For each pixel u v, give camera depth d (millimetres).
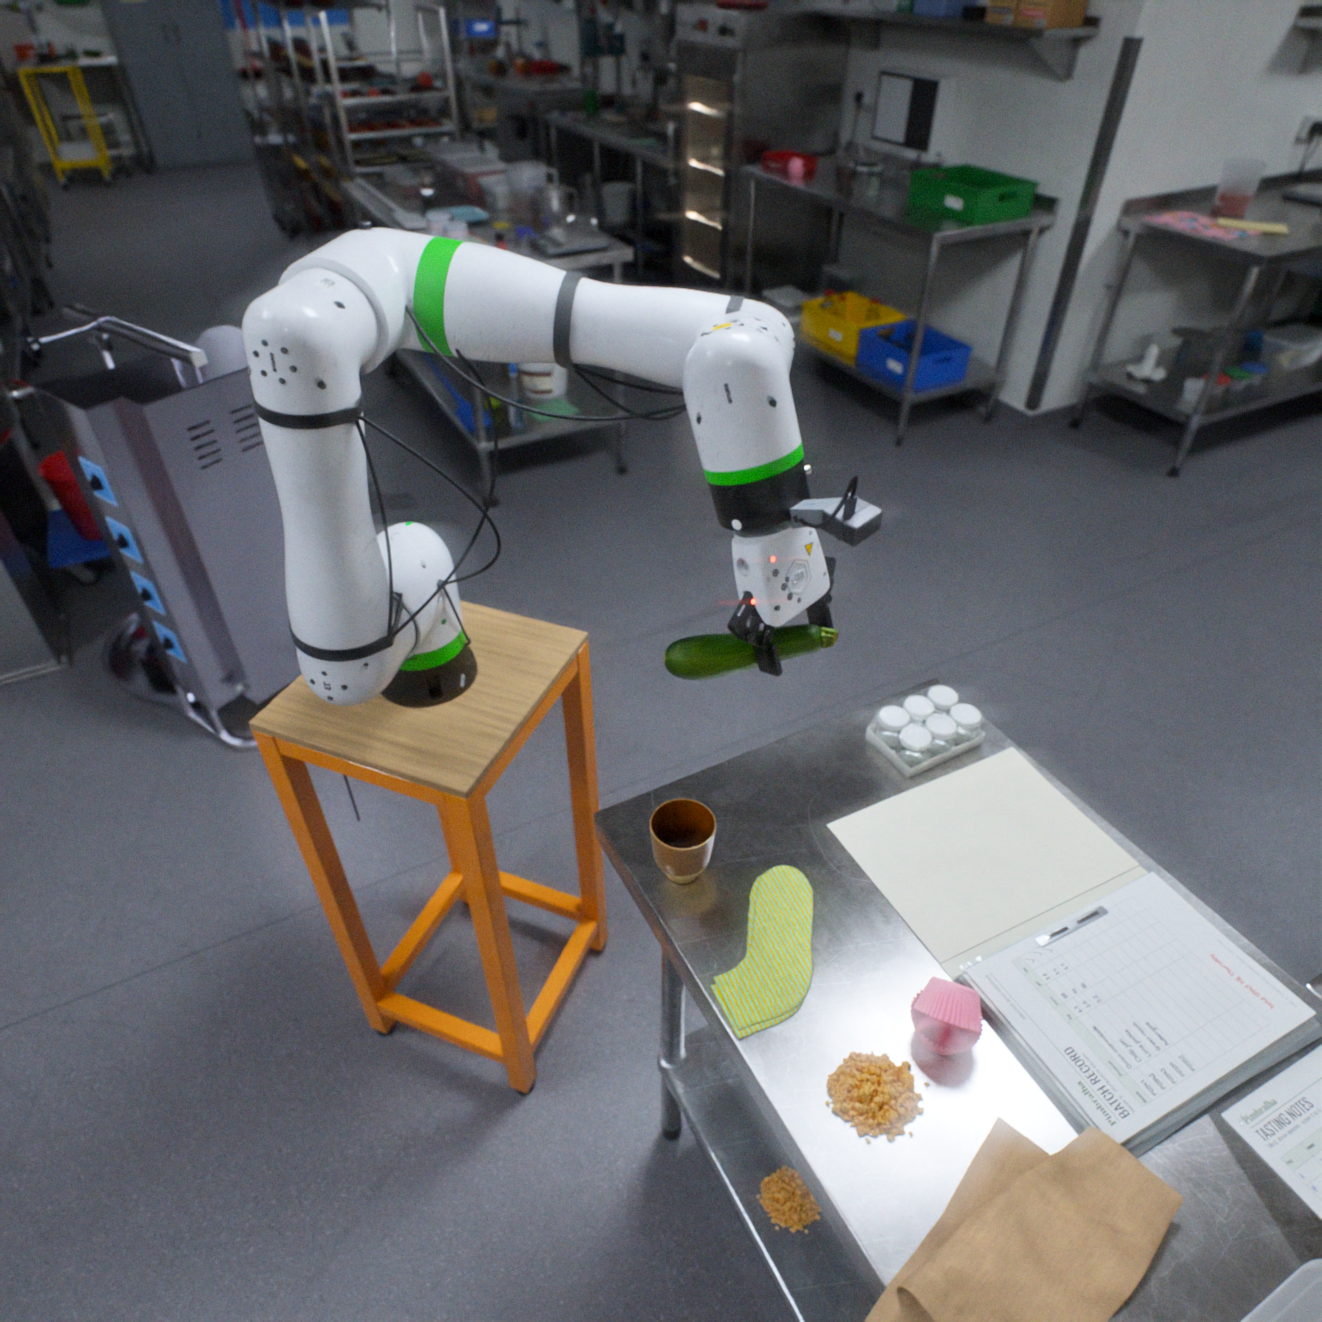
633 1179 1691
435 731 1319
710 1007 999
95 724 2648
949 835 1174
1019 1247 784
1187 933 1039
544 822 2359
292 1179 1691
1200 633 2980
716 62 4275
